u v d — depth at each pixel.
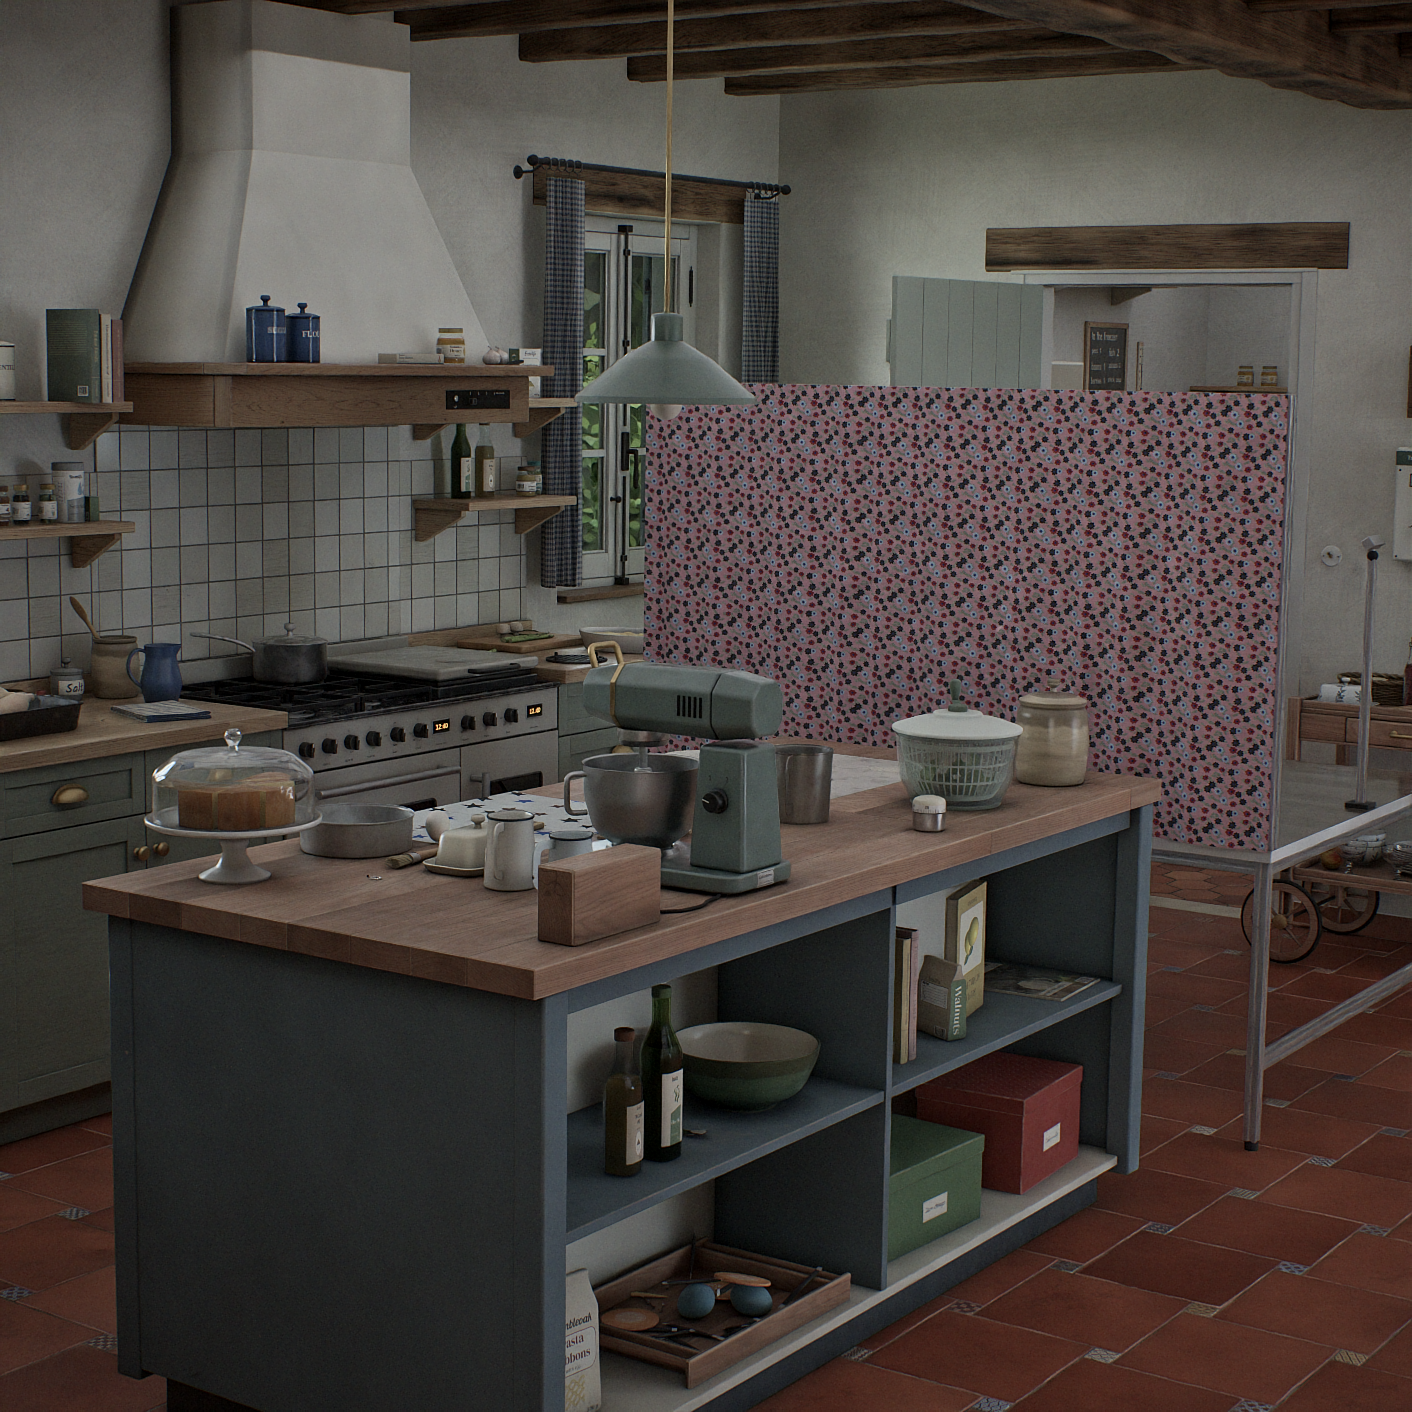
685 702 4.053
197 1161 4.010
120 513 6.464
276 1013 3.870
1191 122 7.935
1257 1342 4.571
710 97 8.465
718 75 7.892
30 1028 5.570
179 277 6.336
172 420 6.202
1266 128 7.795
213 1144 3.984
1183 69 7.606
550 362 7.706
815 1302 4.351
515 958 3.584
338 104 6.574
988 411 5.858
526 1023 3.573
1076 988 5.168
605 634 7.428
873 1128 4.464
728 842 4.031
